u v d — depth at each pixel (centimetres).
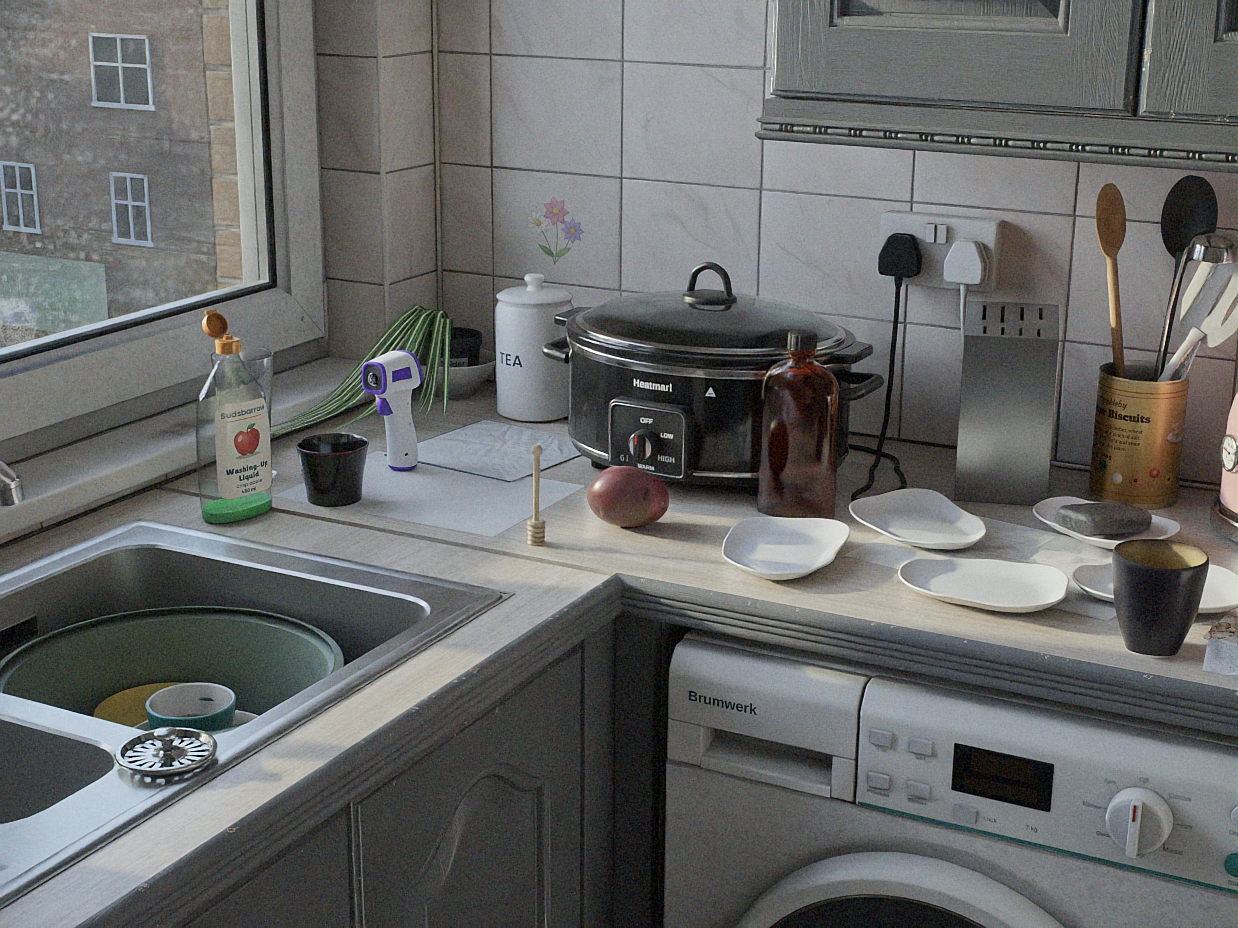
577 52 245.6
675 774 191.4
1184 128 181.3
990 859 177.0
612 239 250.4
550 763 184.6
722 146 239.4
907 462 229.5
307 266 249.8
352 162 251.1
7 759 156.3
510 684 171.5
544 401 244.0
